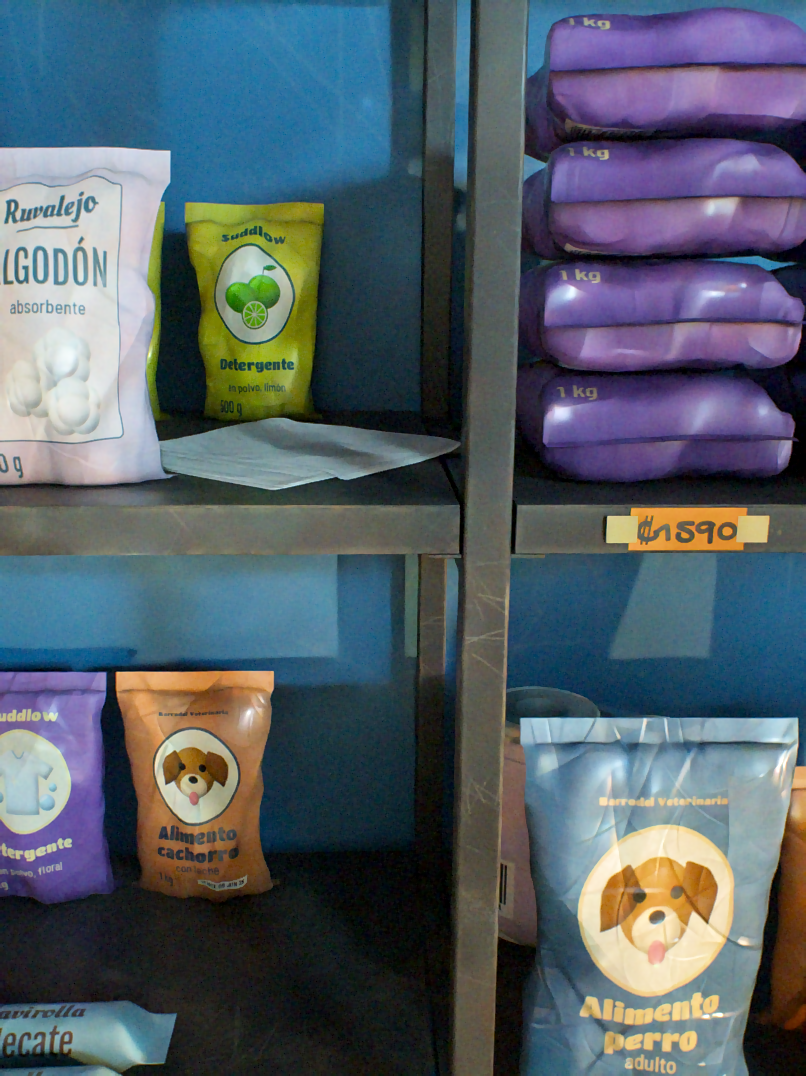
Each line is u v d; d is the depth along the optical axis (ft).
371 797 3.311
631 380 1.865
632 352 1.778
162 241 2.582
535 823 2.072
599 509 1.702
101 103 2.769
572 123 1.724
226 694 2.889
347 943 2.822
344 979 2.676
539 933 2.149
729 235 1.749
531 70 2.794
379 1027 2.504
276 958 2.757
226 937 2.844
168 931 2.868
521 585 3.155
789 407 2.108
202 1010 2.558
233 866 2.949
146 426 1.832
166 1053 2.331
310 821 3.323
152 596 3.115
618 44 1.667
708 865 2.057
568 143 1.925
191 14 2.725
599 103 1.682
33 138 2.784
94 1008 2.371
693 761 2.049
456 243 2.897
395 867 3.190
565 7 2.759
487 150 1.553
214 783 2.902
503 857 2.768
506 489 1.684
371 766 3.284
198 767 2.895
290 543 1.695
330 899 3.022
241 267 2.538
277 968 2.717
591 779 2.031
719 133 1.766
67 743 2.887
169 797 2.932
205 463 2.017
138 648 3.154
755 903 2.094
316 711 3.229
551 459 1.824
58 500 1.702
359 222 2.873
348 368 2.971
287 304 2.579
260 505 1.678
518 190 1.570
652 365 1.796
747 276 1.768
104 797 3.272
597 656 3.223
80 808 2.915
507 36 1.515
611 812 2.035
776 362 1.804
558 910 2.066
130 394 1.808
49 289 1.702
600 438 1.803
